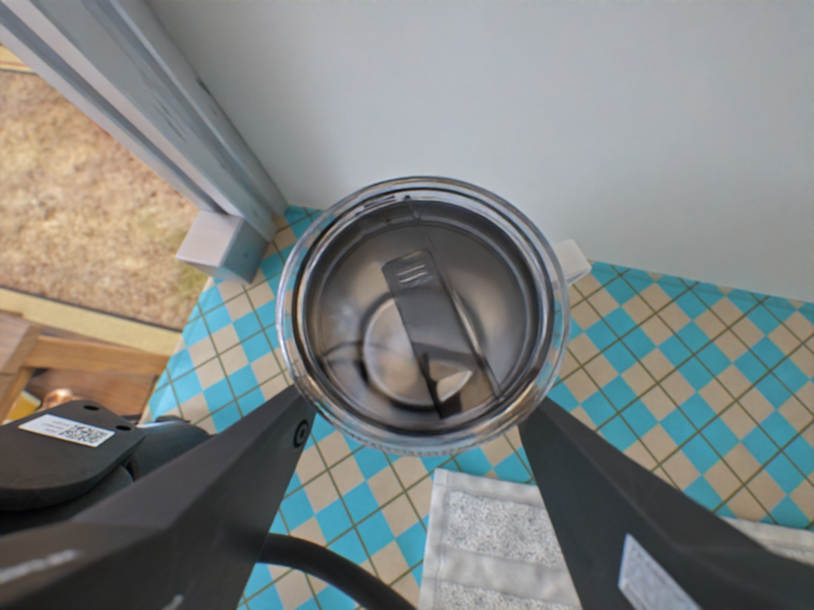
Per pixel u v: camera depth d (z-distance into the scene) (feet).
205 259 0.592
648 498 0.169
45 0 0.276
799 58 0.273
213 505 0.171
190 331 0.667
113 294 3.538
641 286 0.671
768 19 0.254
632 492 0.173
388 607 0.187
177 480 0.167
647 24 0.278
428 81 0.382
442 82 0.379
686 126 0.358
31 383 2.823
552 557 0.503
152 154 0.479
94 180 4.121
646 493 0.172
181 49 0.416
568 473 0.221
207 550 0.169
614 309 0.656
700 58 0.293
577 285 0.676
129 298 3.515
